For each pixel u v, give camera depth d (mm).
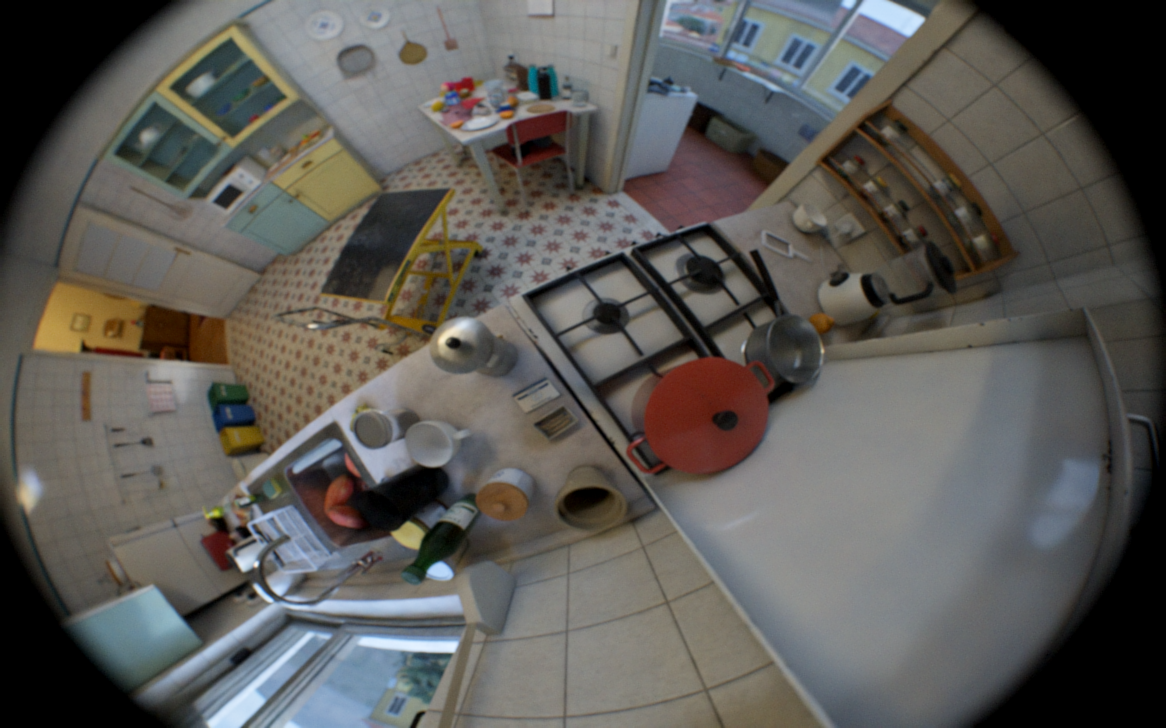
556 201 1538
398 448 517
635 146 1173
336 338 1463
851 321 478
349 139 995
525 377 530
